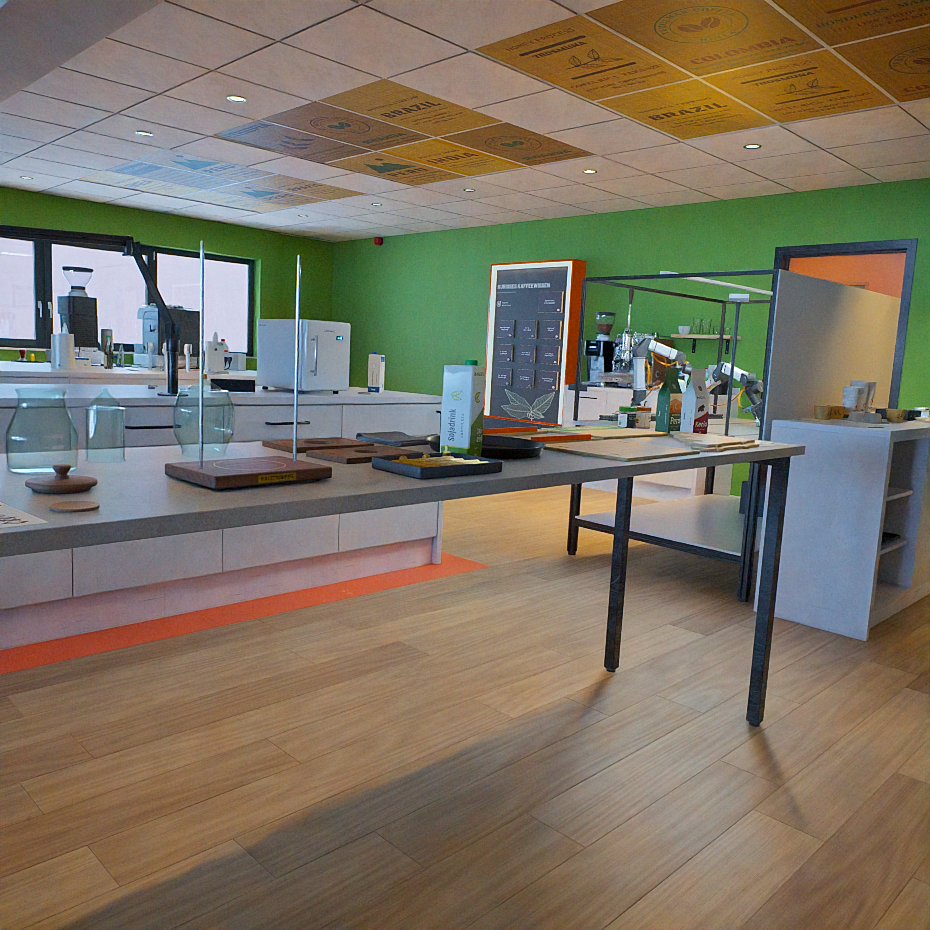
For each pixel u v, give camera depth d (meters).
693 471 6.316
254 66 4.005
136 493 1.154
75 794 1.969
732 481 6.726
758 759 2.318
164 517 1.020
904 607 3.900
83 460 1.434
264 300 9.808
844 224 5.975
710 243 6.744
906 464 3.743
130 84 4.390
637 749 2.342
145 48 3.832
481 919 1.603
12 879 1.652
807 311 3.885
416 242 9.352
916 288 5.657
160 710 2.437
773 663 3.083
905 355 5.732
